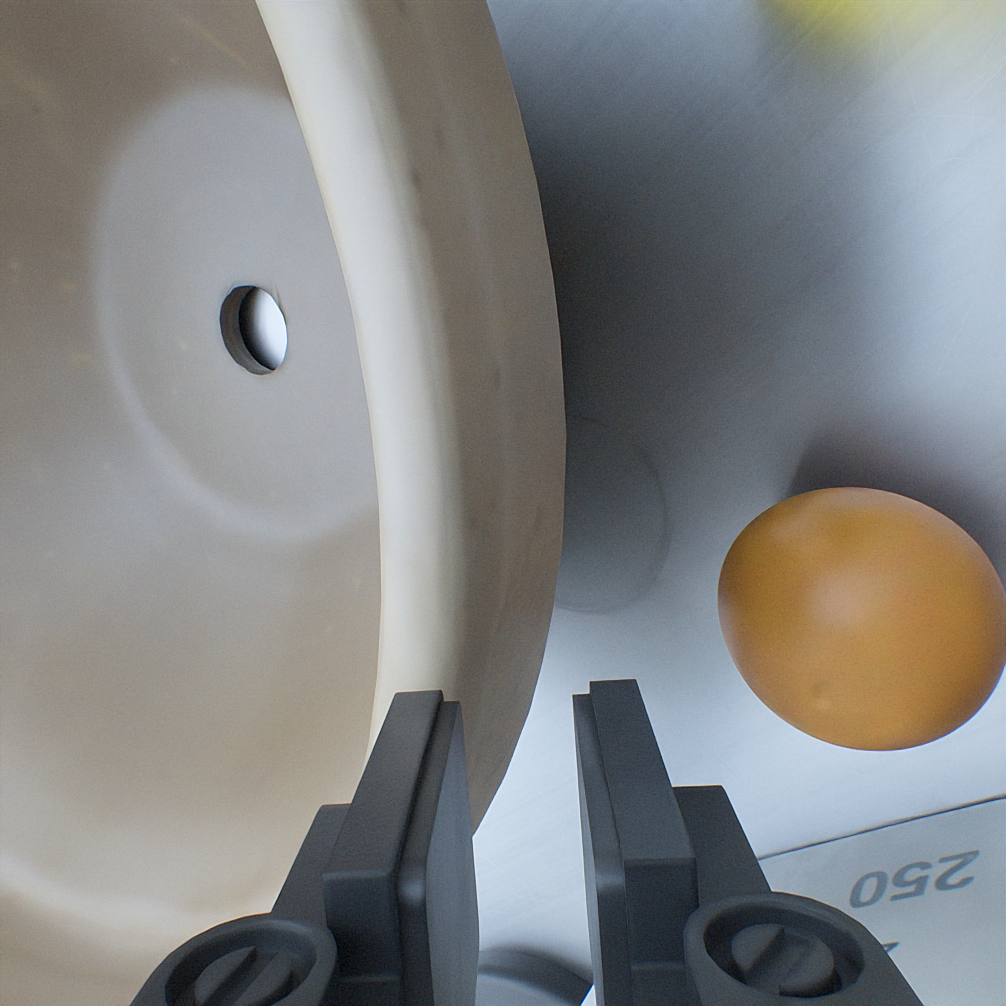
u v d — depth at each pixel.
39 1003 0.211
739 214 0.202
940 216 0.184
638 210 0.212
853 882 0.211
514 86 0.219
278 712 0.248
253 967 0.066
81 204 0.281
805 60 0.188
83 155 0.272
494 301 0.109
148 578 0.293
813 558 0.170
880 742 0.173
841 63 0.186
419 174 0.099
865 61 0.184
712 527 0.225
